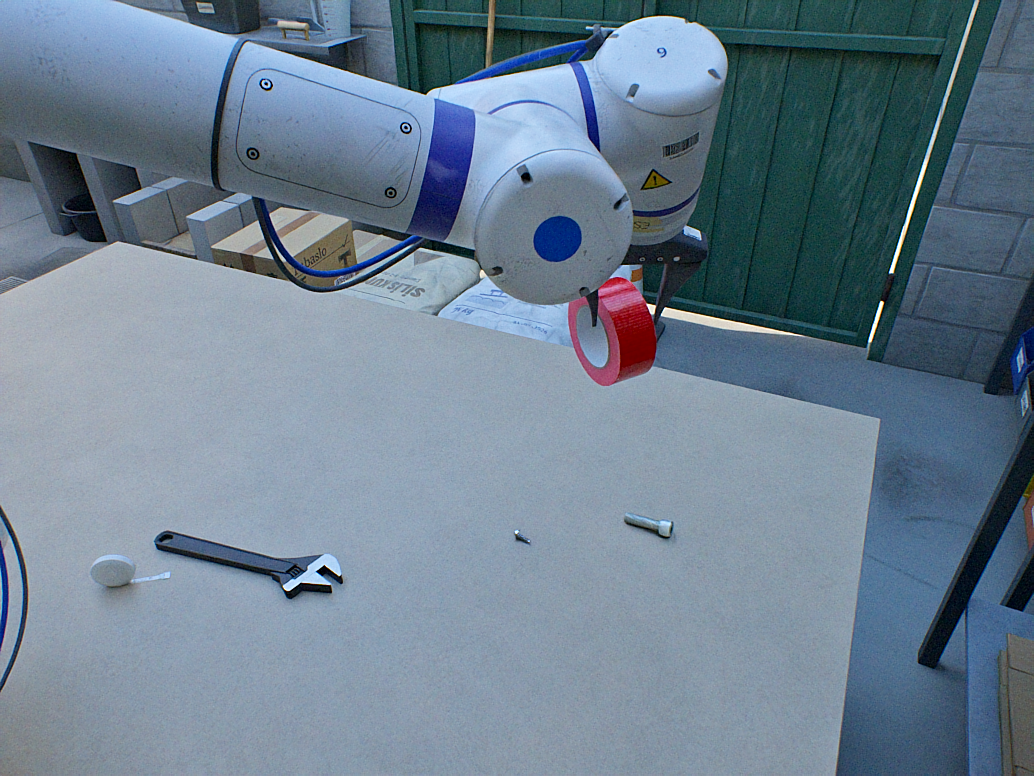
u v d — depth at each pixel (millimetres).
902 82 2291
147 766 839
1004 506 1431
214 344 1580
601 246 459
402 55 2962
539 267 462
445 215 463
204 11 2990
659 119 558
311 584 1025
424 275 2343
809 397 2571
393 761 836
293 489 1204
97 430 1344
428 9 2851
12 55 385
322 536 1118
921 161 2347
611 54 569
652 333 881
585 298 913
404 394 1415
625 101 557
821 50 2342
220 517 1156
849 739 1578
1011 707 1321
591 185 436
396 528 1128
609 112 566
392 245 2812
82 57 392
